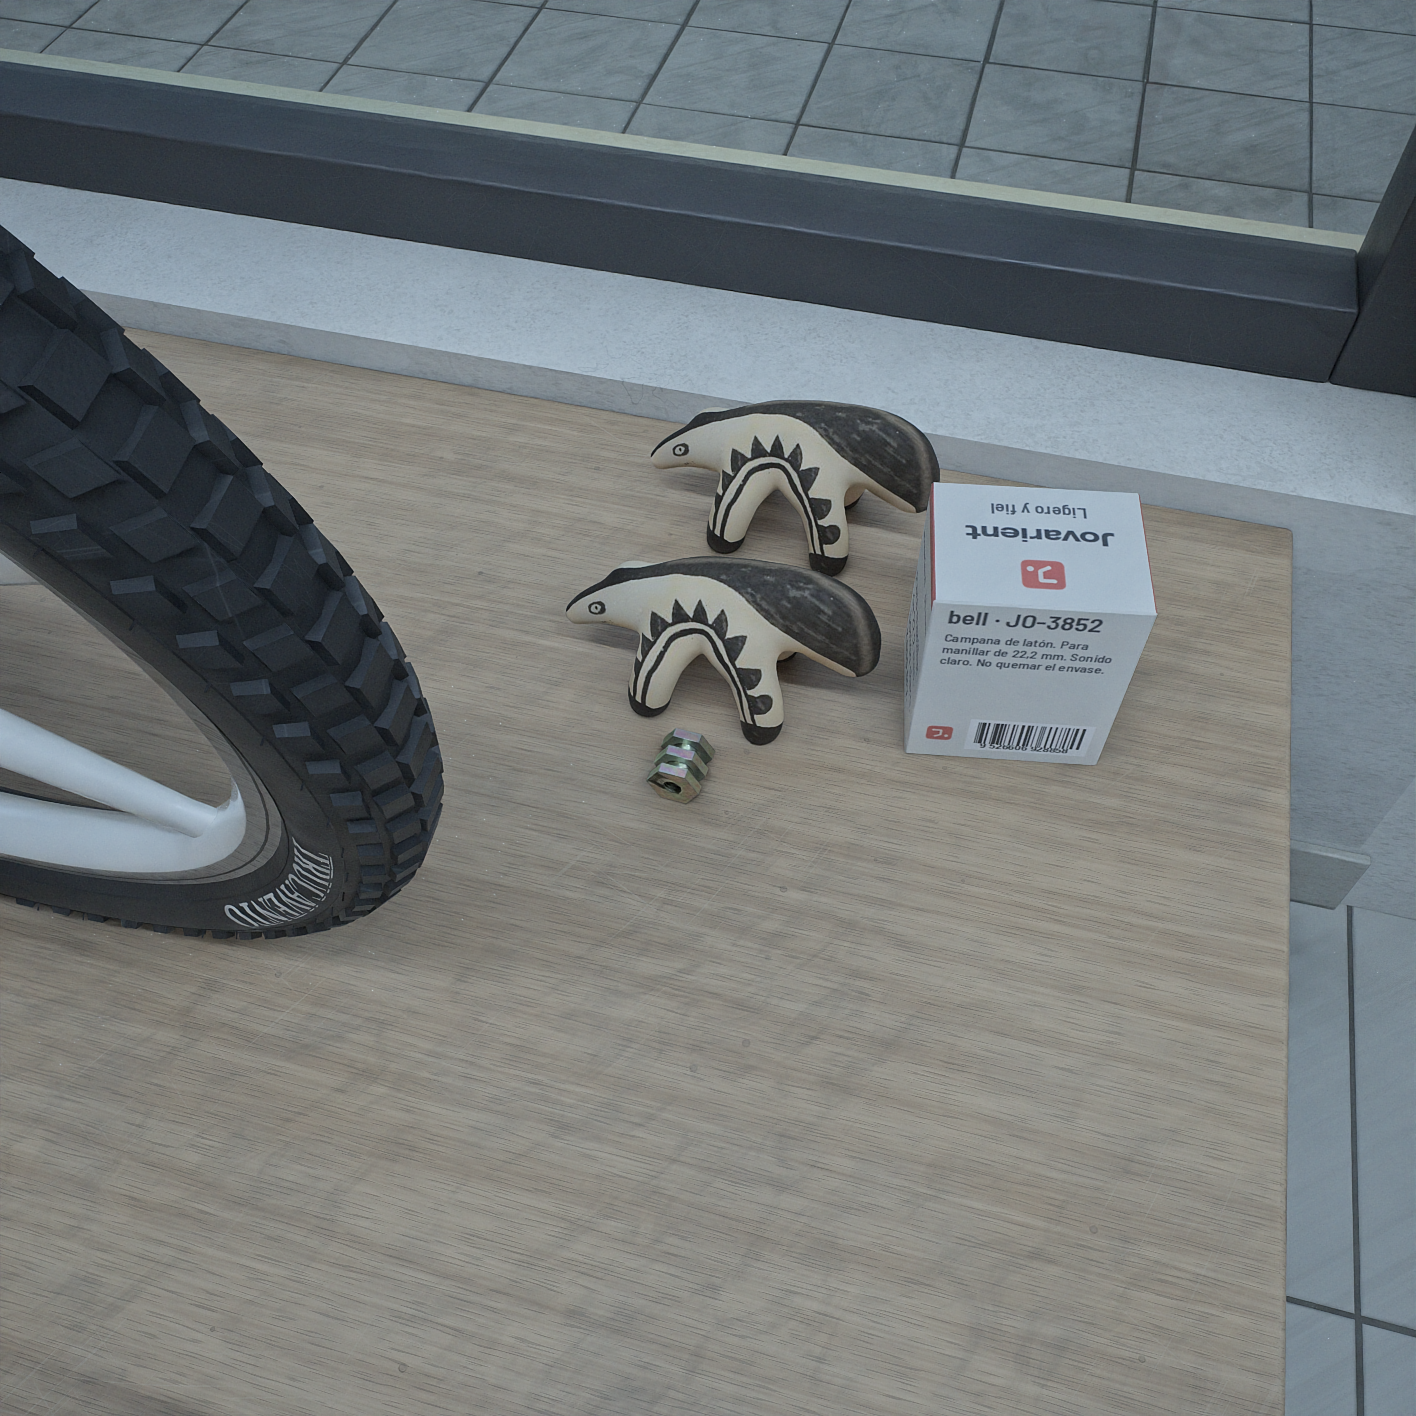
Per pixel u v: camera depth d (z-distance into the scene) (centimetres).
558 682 64.8
